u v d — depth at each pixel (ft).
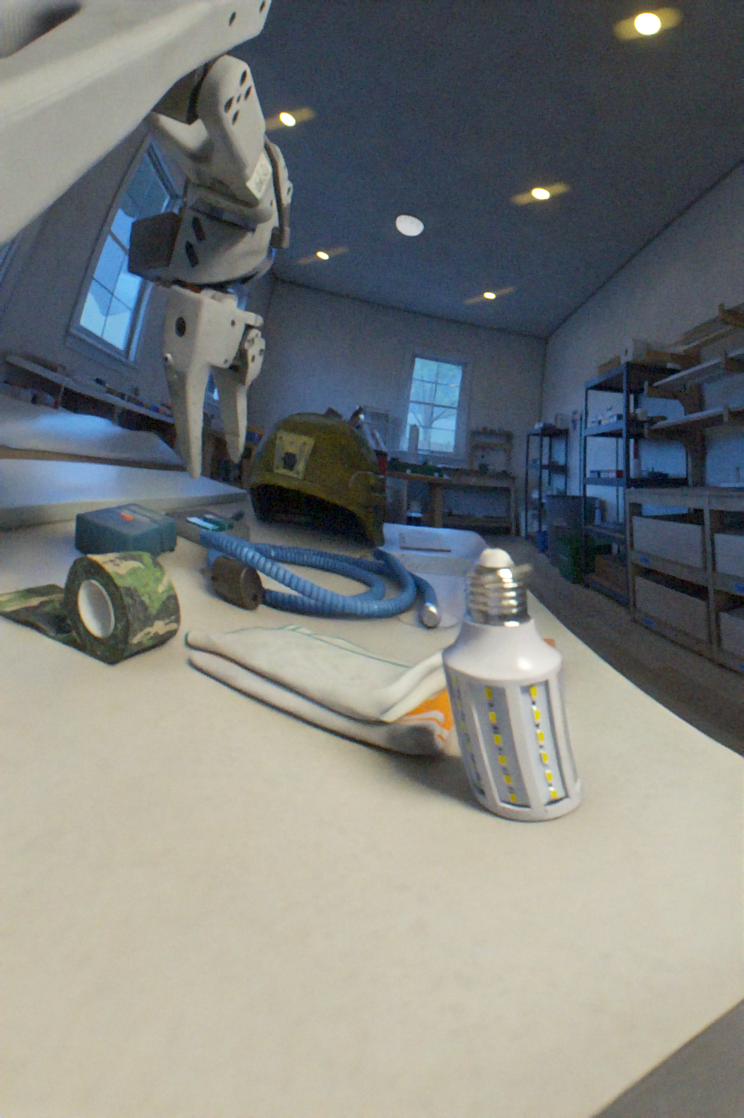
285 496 1.545
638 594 7.028
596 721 0.559
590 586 9.430
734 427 8.881
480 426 18.821
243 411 0.494
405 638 0.728
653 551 6.943
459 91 7.791
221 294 0.419
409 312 18.347
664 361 9.827
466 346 19.775
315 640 0.454
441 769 0.283
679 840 0.249
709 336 9.100
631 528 7.768
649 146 10.156
